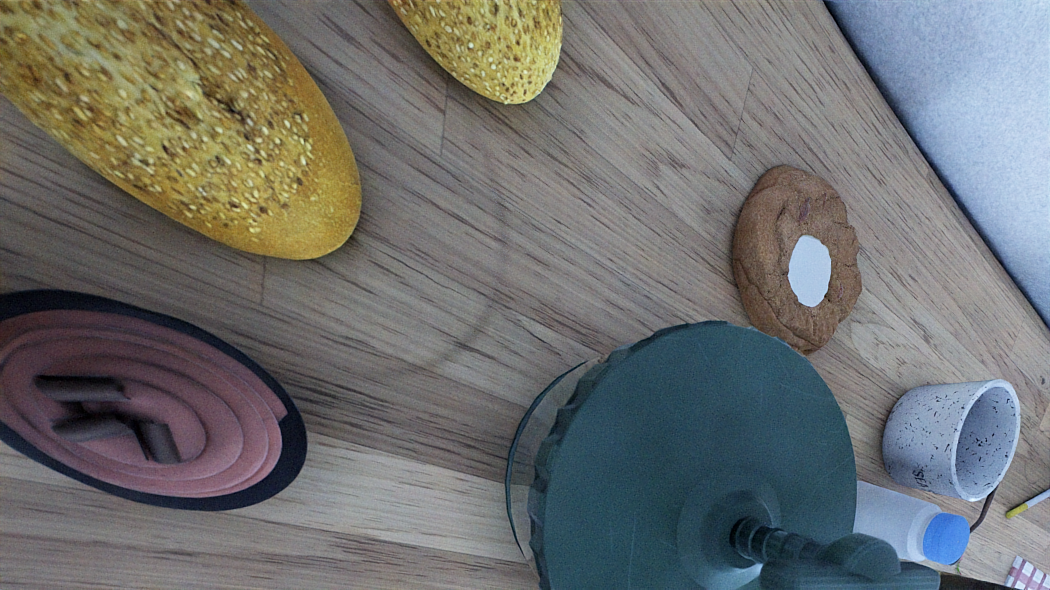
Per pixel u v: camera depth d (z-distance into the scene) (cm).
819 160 32.6
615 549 20.6
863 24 31.2
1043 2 28.0
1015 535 64.7
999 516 60.8
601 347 28.3
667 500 21.3
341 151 19.4
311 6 19.8
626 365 18.6
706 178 28.9
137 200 18.9
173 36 16.4
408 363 23.7
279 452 19.3
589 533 19.8
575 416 18.1
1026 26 29.1
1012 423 42.2
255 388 18.7
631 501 20.4
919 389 42.4
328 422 22.8
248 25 17.5
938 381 46.3
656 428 20.0
